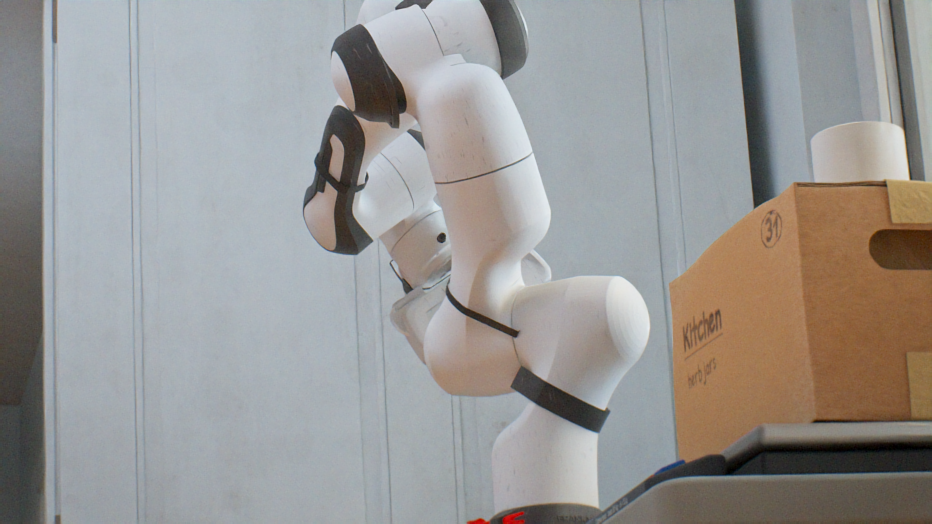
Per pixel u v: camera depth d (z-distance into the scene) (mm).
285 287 3773
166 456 3667
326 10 3934
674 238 3857
